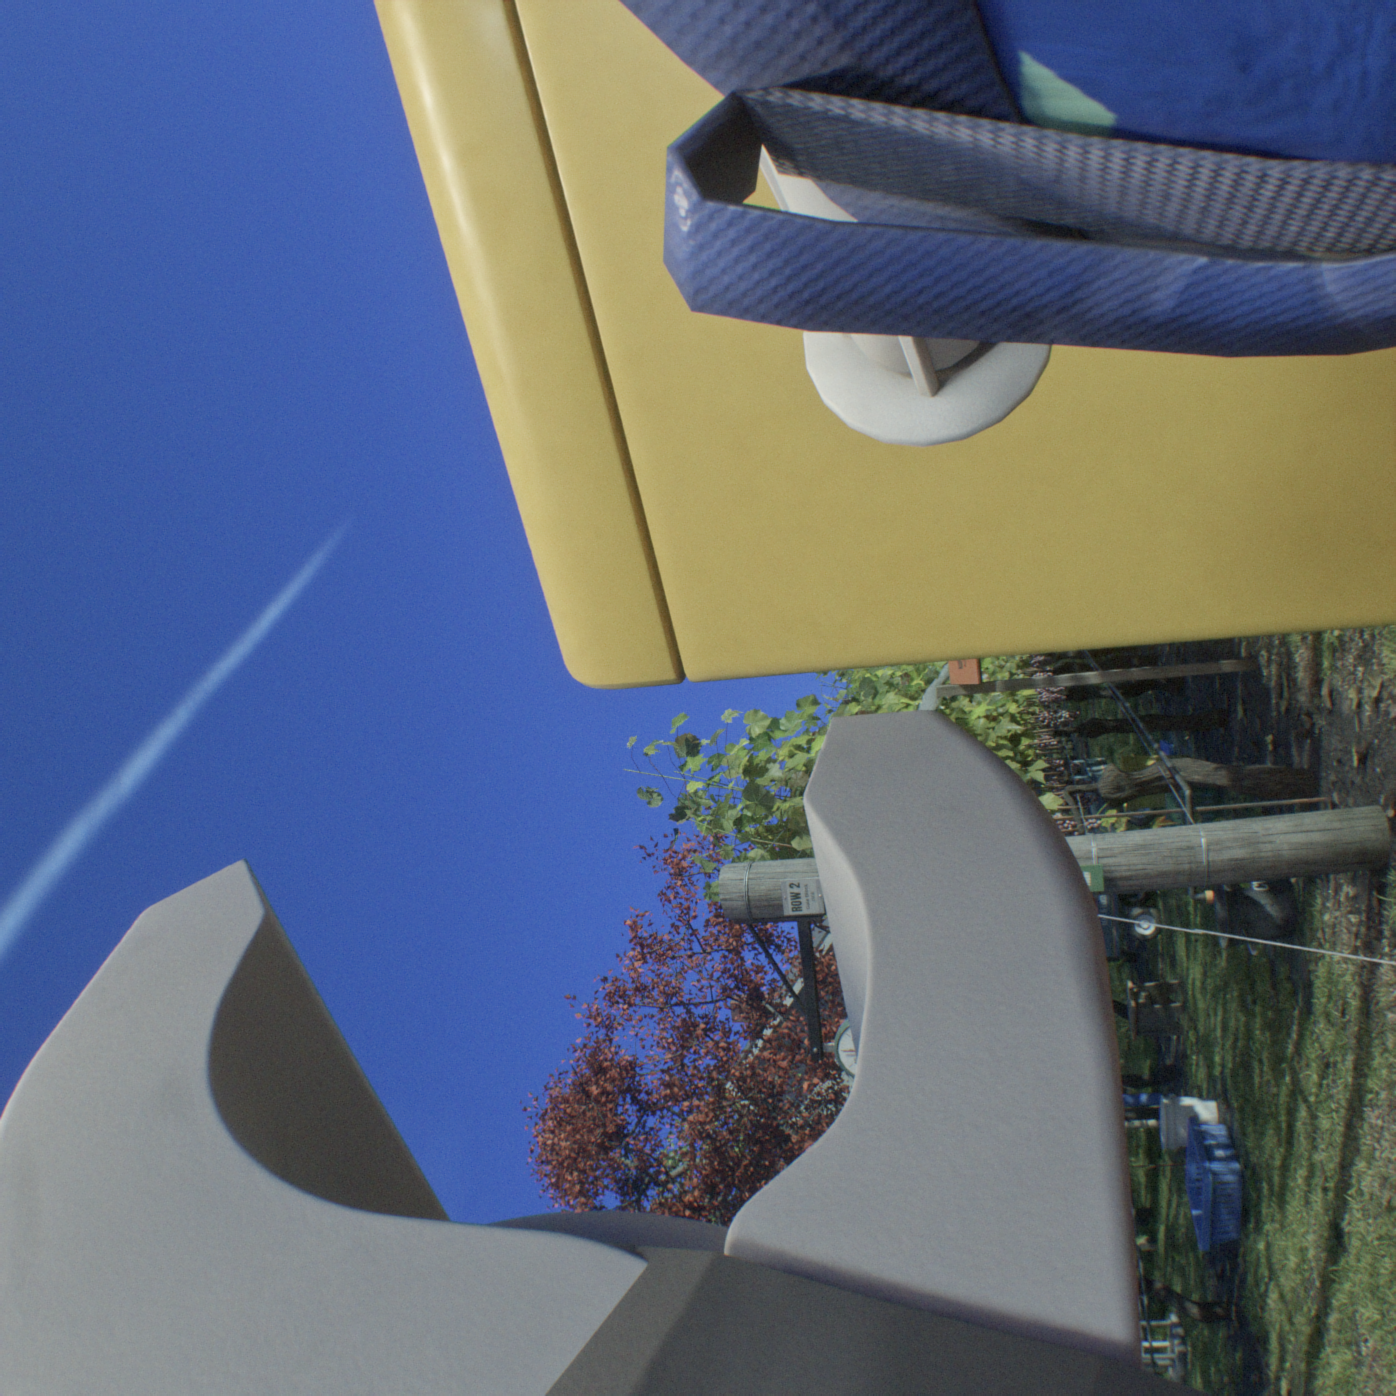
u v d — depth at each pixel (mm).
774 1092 22546
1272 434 827
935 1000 77
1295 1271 3331
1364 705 2537
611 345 927
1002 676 5058
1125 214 123
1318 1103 3109
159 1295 69
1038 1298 56
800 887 2722
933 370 234
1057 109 109
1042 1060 70
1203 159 106
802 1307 58
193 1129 82
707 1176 19366
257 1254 70
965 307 141
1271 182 107
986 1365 52
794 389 909
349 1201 113
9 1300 70
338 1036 127
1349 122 93
